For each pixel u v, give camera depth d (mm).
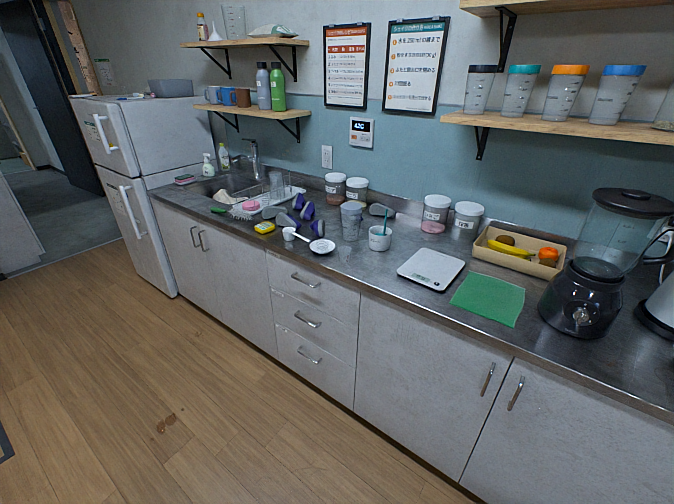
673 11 800
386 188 1513
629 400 684
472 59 1095
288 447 1378
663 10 808
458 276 1057
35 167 4900
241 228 1358
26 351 1829
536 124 871
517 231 1229
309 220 1433
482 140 1178
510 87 1064
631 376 718
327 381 1451
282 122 1580
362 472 1295
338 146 1579
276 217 1376
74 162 3946
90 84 7836
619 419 726
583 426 786
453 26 1088
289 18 1448
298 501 1207
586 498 869
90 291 2316
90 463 1318
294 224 1320
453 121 994
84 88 3477
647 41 845
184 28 1890
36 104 3804
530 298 959
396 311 1007
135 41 2244
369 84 1351
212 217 1454
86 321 2045
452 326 885
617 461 771
